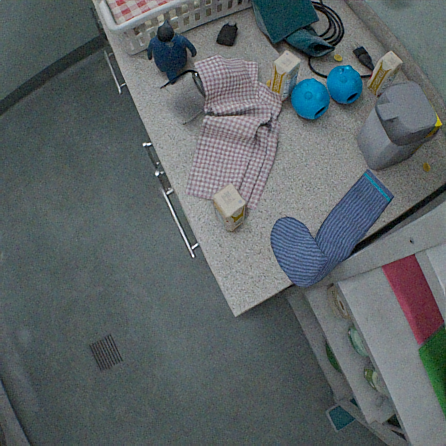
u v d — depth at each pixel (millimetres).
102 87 1702
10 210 1557
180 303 1485
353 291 690
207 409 1392
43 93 1702
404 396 643
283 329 1468
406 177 657
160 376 1418
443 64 590
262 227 632
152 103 681
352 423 1379
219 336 1459
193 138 665
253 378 1424
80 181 1591
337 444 1358
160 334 1456
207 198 634
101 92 1695
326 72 704
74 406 1372
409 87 509
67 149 1626
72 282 1492
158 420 1375
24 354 1411
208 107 634
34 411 1352
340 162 660
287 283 612
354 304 684
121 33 619
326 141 668
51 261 1509
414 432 624
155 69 700
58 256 1515
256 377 1425
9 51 1347
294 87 631
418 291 683
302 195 645
